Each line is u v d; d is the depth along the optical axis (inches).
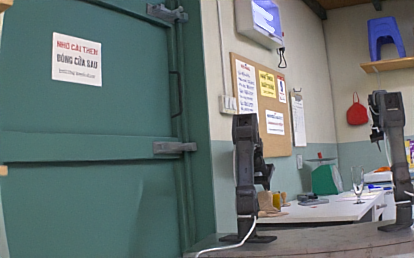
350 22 128.56
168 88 63.97
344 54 129.87
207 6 65.85
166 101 63.20
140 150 55.21
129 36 56.90
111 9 53.92
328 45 132.91
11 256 30.98
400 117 49.34
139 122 57.25
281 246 45.12
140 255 54.19
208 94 63.25
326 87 127.07
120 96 54.34
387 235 42.37
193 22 64.18
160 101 61.89
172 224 61.25
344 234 47.32
